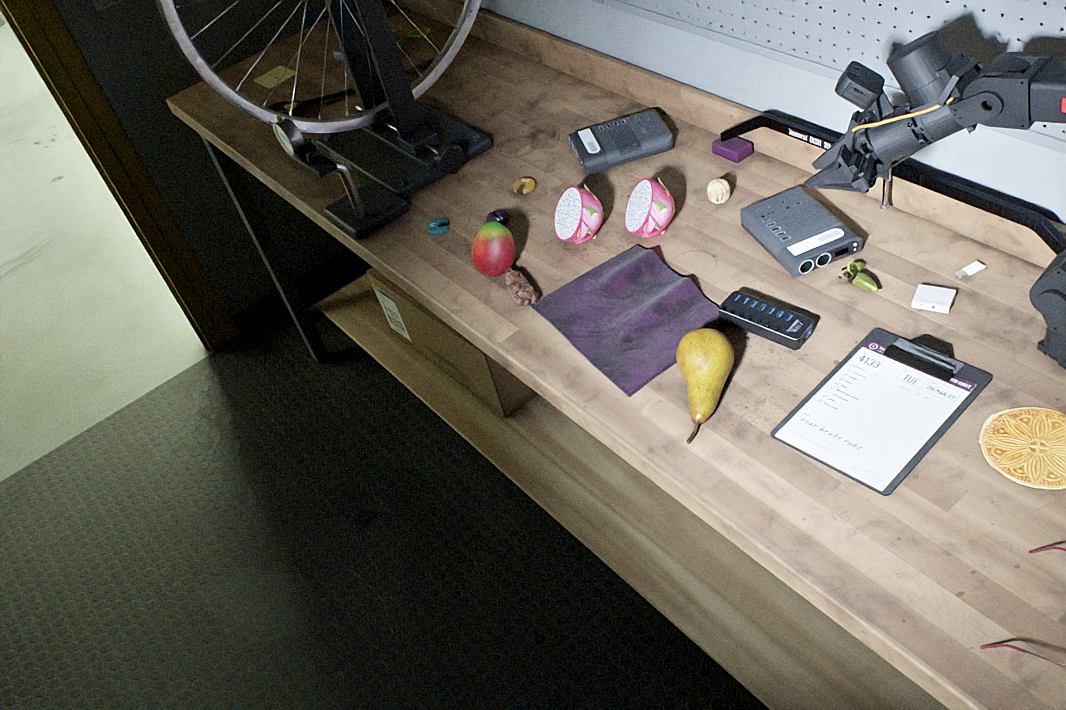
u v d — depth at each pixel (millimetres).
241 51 2688
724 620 1842
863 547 1100
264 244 2622
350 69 1865
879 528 1114
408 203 1802
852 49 1406
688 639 2047
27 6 2330
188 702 2188
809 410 1252
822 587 1076
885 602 1048
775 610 1835
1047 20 1152
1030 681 958
